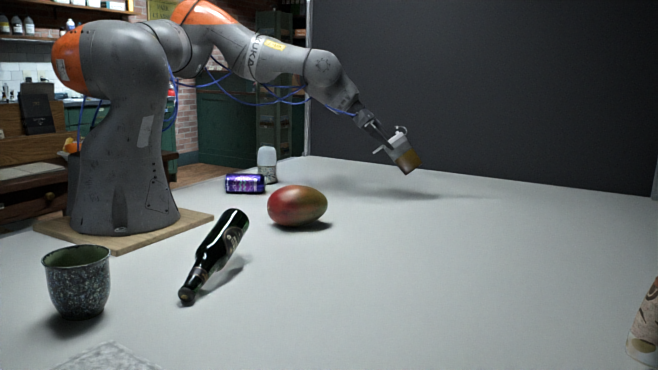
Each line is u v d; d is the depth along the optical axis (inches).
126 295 31.29
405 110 73.30
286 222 44.14
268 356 25.09
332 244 41.38
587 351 26.07
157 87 40.12
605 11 58.30
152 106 40.32
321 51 53.25
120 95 38.95
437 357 25.33
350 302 31.16
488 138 68.21
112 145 39.67
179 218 45.23
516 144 66.54
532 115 64.79
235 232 35.39
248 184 56.09
